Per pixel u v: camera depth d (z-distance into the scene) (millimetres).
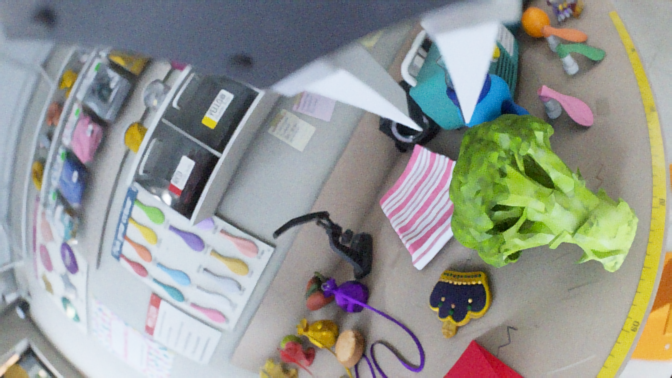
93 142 348
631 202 60
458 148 355
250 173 528
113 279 419
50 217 282
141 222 448
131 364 404
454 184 136
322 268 554
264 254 532
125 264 429
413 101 132
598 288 68
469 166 123
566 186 96
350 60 74
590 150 117
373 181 578
